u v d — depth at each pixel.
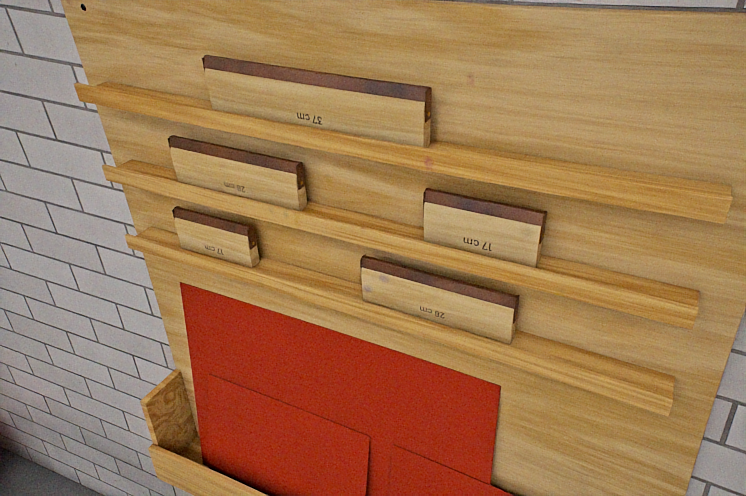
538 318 0.964
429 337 1.002
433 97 0.858
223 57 0.961
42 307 1.738
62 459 2.218
